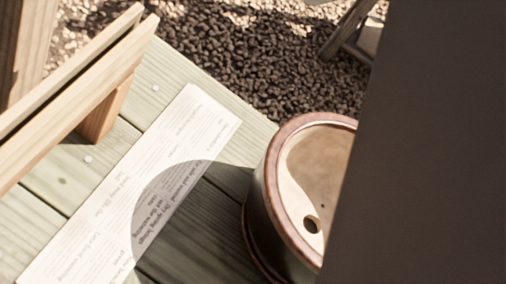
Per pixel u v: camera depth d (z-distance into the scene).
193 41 1.790
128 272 0.514
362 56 1.923
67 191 0.532
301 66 1.945
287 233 0.479
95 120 0.539
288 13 2.066
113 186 0.552
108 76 0.443
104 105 0.517
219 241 0.575
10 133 0.378
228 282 0.555
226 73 1.776
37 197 0.522
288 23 2.041
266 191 0.494
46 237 0.501
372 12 2.091
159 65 0.662
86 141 0.568
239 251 0.579
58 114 0.389
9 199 0.504
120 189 0.554
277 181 0.503
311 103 1.887
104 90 0.462
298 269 0.501
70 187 0.535
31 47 0.716
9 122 0.364
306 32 2.077
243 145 0.654
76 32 1.599
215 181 0.611
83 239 0.512
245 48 1.885
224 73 1.771
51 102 0.413
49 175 0.532
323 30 2.129
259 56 1.894
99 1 1.696
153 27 0.470
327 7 2.216
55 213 0.516
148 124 0.612
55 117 0.387
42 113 0.377
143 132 0.606
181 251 0.550
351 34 1.961
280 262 0.511
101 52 0.443
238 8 1.965
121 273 0.511
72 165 0.548
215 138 0.638
